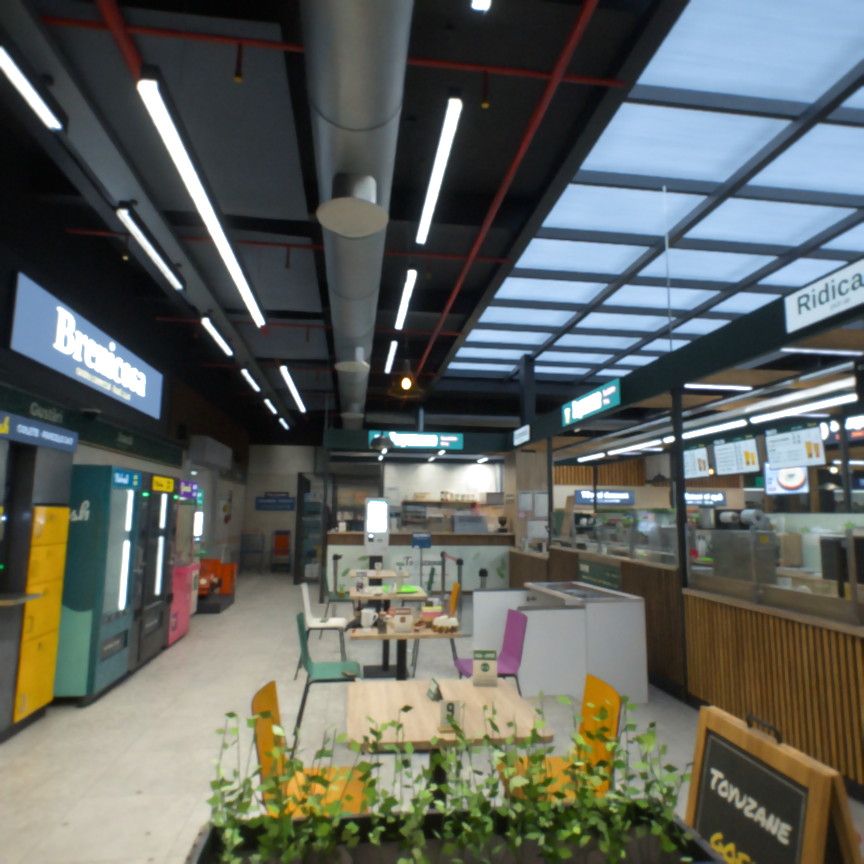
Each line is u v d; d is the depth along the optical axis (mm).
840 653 3250
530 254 6990
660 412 12152
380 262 4893
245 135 3801
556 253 6955
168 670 5512
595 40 3676
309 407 13463
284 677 5324
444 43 3713
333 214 3393
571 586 5567
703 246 6477
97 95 3438
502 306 8350
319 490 12625
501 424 13669
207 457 10007
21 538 3929
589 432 16770
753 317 4007
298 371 10351
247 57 3240
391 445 7425
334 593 7854
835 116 4357
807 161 5101
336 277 4954
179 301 7154
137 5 3459
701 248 6470
